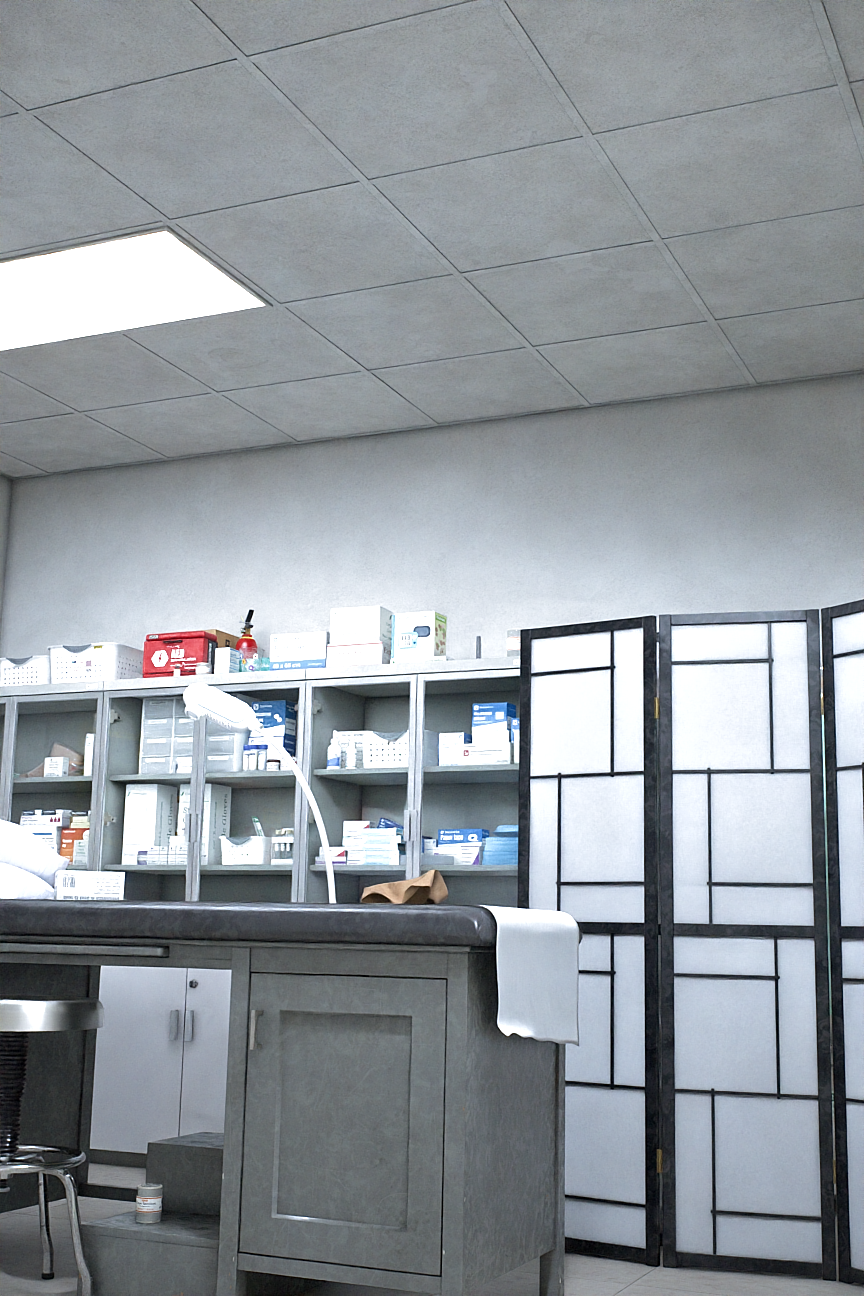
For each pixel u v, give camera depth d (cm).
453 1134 301.3
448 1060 304.5
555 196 398.3
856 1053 377.4
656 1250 385.8
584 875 416.0
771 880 395.8
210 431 590.6
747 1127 386.1
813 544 511.2
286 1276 343.1
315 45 332.6
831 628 400.7
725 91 347.5
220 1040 518.7
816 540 511.0
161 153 380.8
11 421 584.1
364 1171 309.0
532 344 497.4
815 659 402.4
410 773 507.6
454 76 343.9
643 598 532.2
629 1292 356.3
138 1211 339.7
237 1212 317.3
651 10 318.0
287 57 337.9
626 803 412.6
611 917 409.4
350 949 317.9
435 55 335.9
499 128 365.5
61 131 371.3
